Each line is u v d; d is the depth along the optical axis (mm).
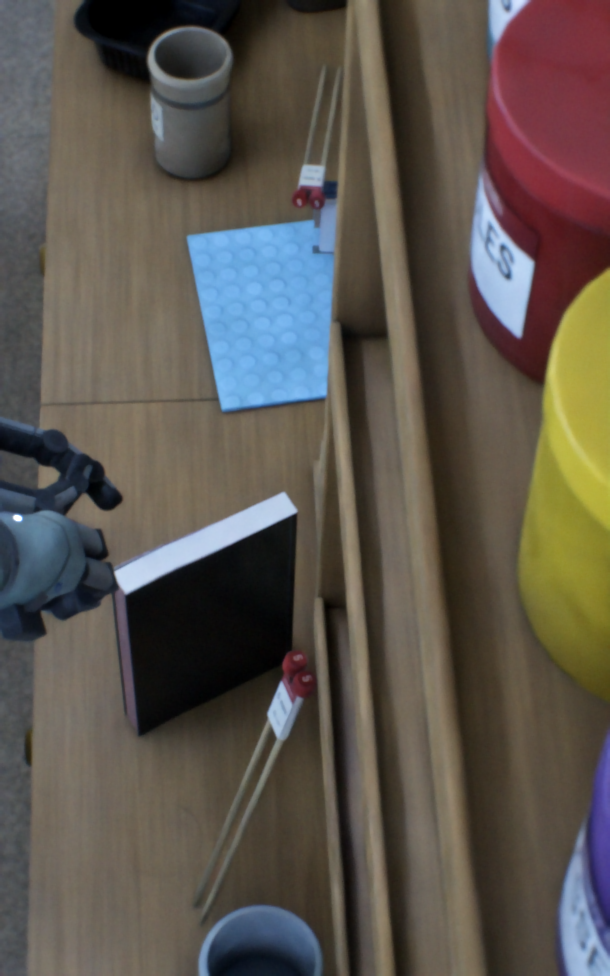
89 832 1500
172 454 1703
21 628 1171
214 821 1508
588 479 525
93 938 1451
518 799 576
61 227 1848
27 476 2736
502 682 598
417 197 710
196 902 1462
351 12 837
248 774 1322
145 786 1523
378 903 826
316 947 1353
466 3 771
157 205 1868
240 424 1724
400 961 824
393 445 976
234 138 1921
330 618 1229
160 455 1702
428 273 690
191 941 1452
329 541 1173
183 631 1461
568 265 612
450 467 643
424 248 696
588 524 540
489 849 566
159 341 1774
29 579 1166
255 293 1804
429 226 702
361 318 1005
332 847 1128
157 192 1877
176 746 1544
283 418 1729
